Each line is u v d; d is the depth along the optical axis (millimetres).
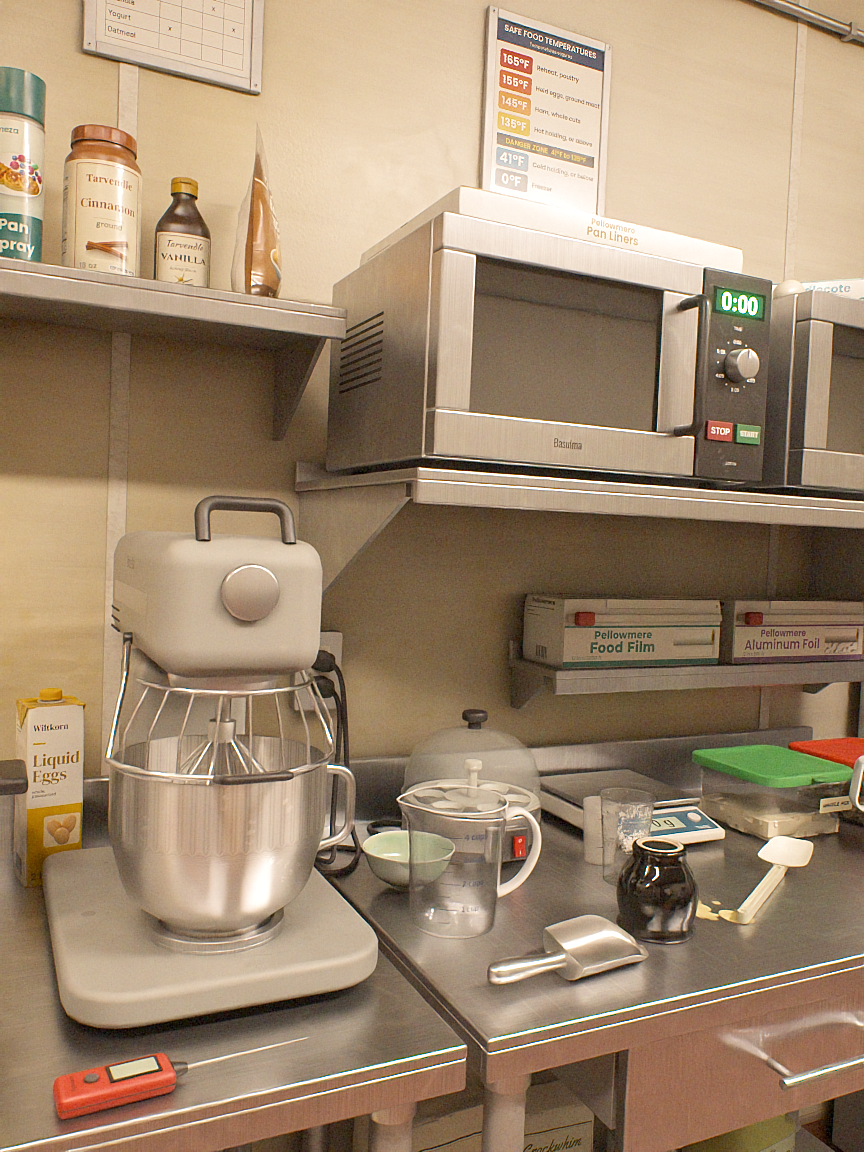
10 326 1209
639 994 925
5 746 1235
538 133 1523
